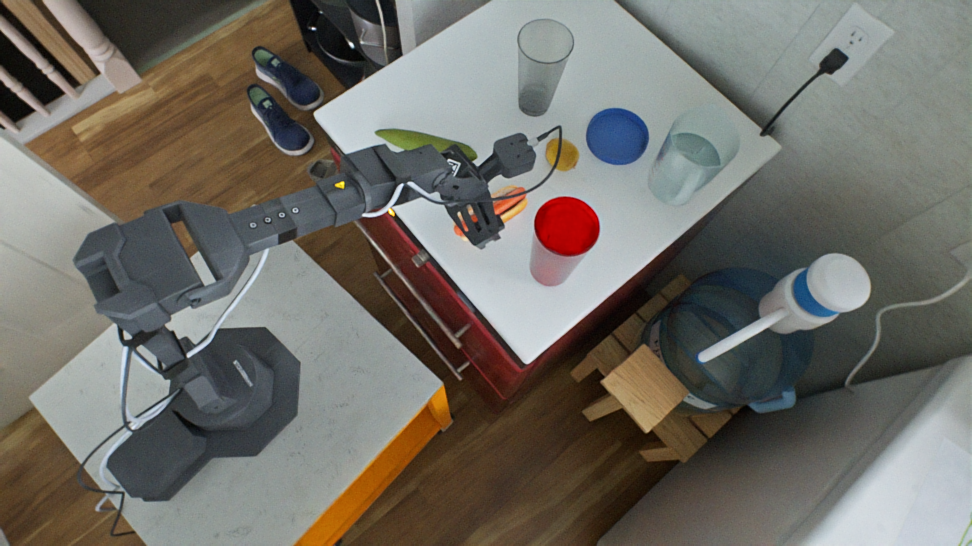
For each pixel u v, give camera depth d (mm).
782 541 786
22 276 1213
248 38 2053
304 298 930
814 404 1133
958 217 805
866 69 783
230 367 807
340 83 1991
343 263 1760
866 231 952
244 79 1991
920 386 863
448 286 944
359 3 1392
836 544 721
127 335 903
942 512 735
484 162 727
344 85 1965
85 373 882
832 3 764
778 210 1088
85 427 854
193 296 489
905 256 919
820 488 818
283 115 1853
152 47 2972
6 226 1078
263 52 1953
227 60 2018
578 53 982
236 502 822
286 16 2091
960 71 689
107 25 3257
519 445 1584
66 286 1327
